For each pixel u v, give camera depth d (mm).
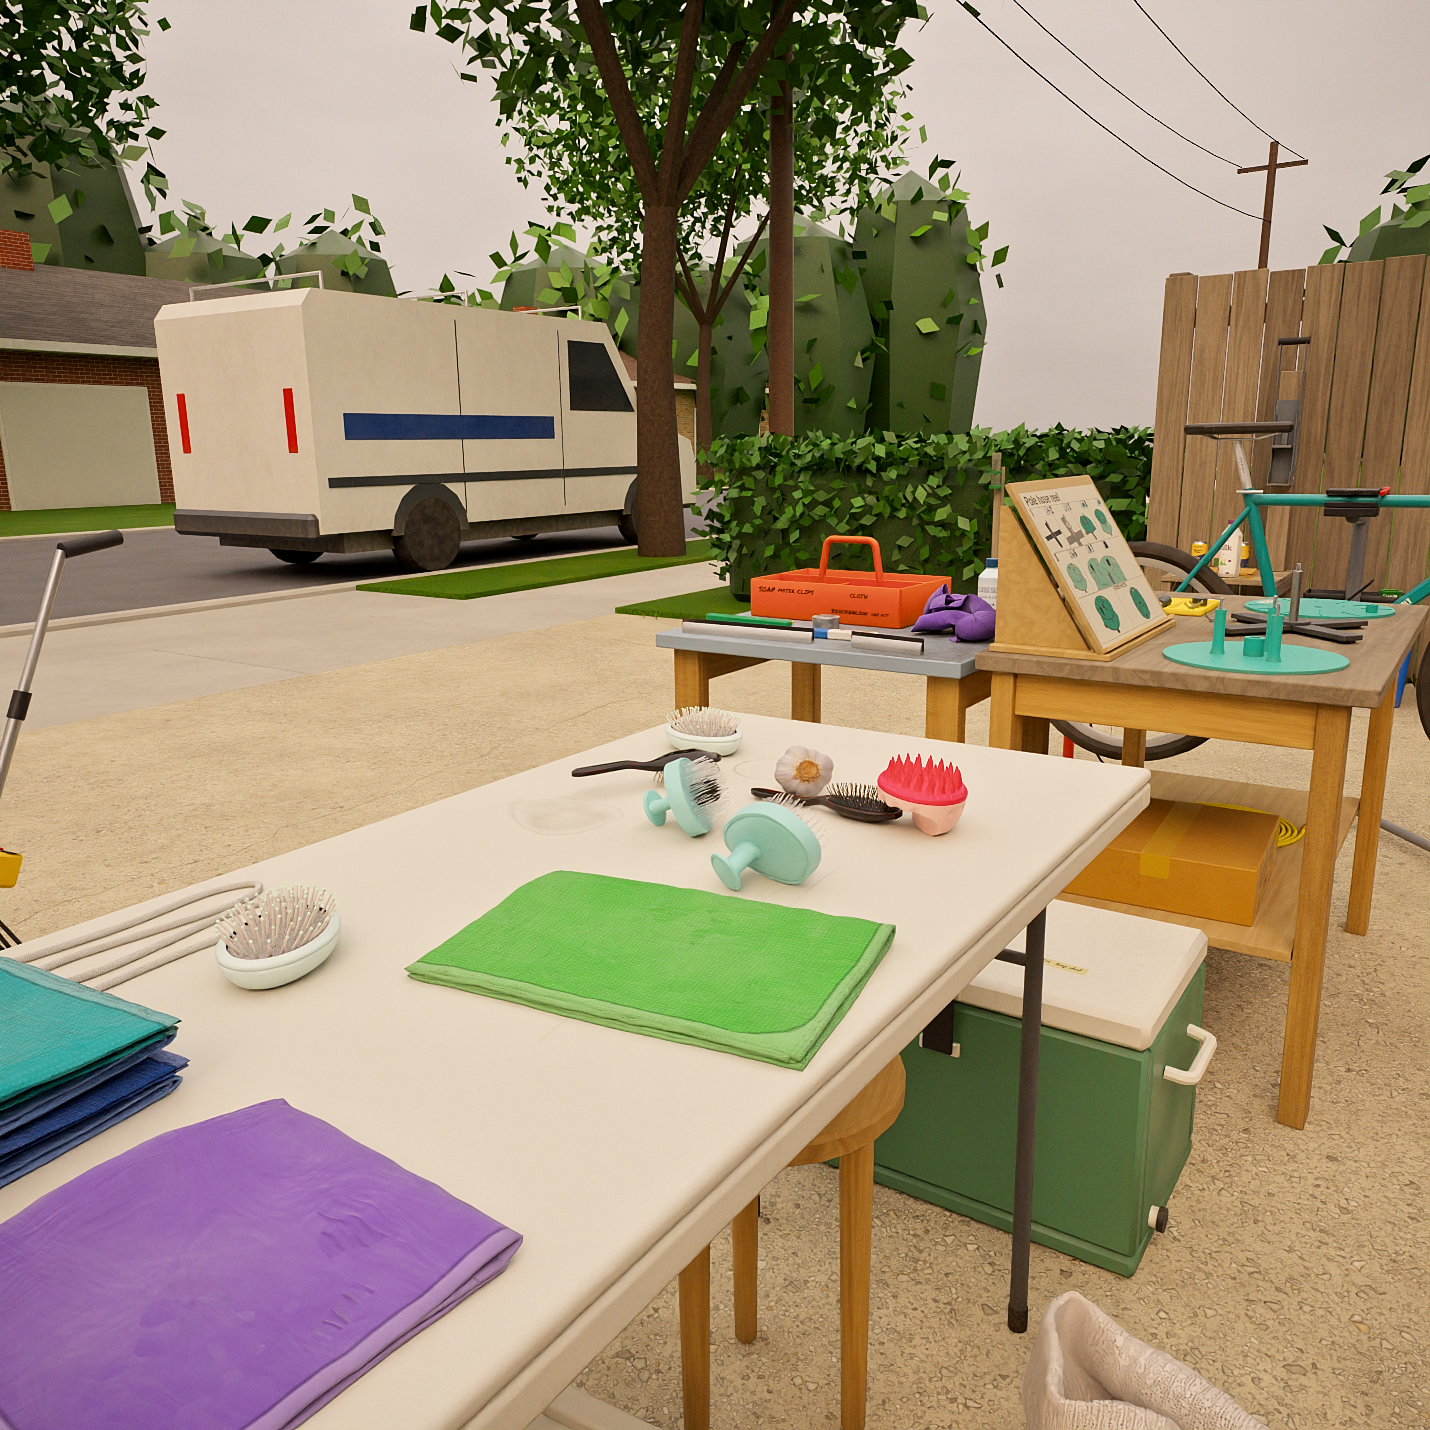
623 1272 551
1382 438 5062
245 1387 466
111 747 4456
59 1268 526
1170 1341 1476
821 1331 1496
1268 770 3943
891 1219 1706
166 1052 694
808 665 2862
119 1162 577
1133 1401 1181
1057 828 1127
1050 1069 1581
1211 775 3893
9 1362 481
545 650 6410
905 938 884
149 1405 458
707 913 899
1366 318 5013
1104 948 1709
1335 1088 2035
